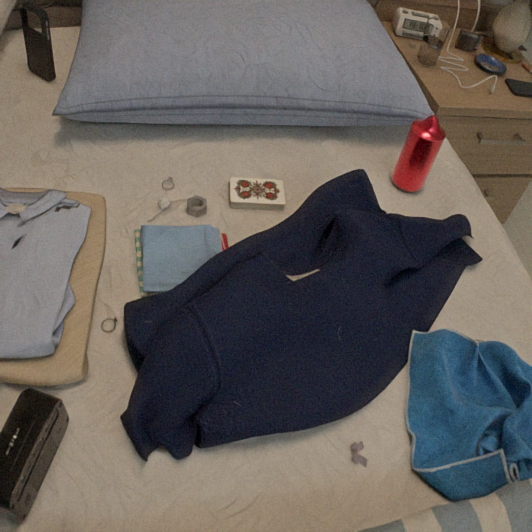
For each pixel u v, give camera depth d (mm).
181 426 611
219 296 641
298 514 588
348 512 596
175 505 576
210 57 868
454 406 656
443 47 1474
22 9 932
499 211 1669
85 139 929
